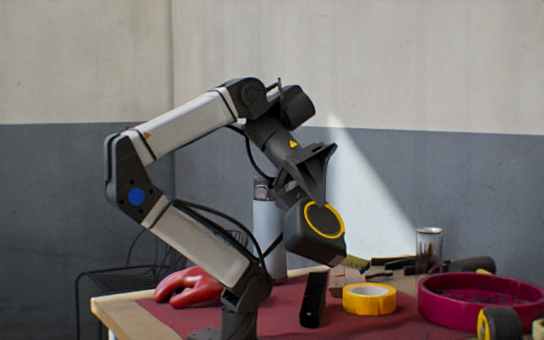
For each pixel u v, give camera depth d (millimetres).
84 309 3558
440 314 1270
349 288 1411
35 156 3378
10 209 3341
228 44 3030
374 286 1427
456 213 1817
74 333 3542
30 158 3367
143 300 1469
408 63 1957
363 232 2197
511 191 1646
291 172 1067
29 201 3381
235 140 3019
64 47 3403
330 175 2352
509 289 1421
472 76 1739
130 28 3556
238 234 3044
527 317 1231
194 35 3376
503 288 1430
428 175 1907
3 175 3313
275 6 2632
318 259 1040
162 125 1061
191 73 3439
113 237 3601
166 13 3643
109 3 3493
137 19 3570
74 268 3515
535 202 1585
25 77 3326
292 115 1150
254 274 1140
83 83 3462
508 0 1623
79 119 3467
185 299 1393
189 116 1079
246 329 1144
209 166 3297
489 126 1697
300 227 1010
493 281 1441
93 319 3585
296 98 1161
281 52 2610
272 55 2674
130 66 3572
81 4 3426
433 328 1269
